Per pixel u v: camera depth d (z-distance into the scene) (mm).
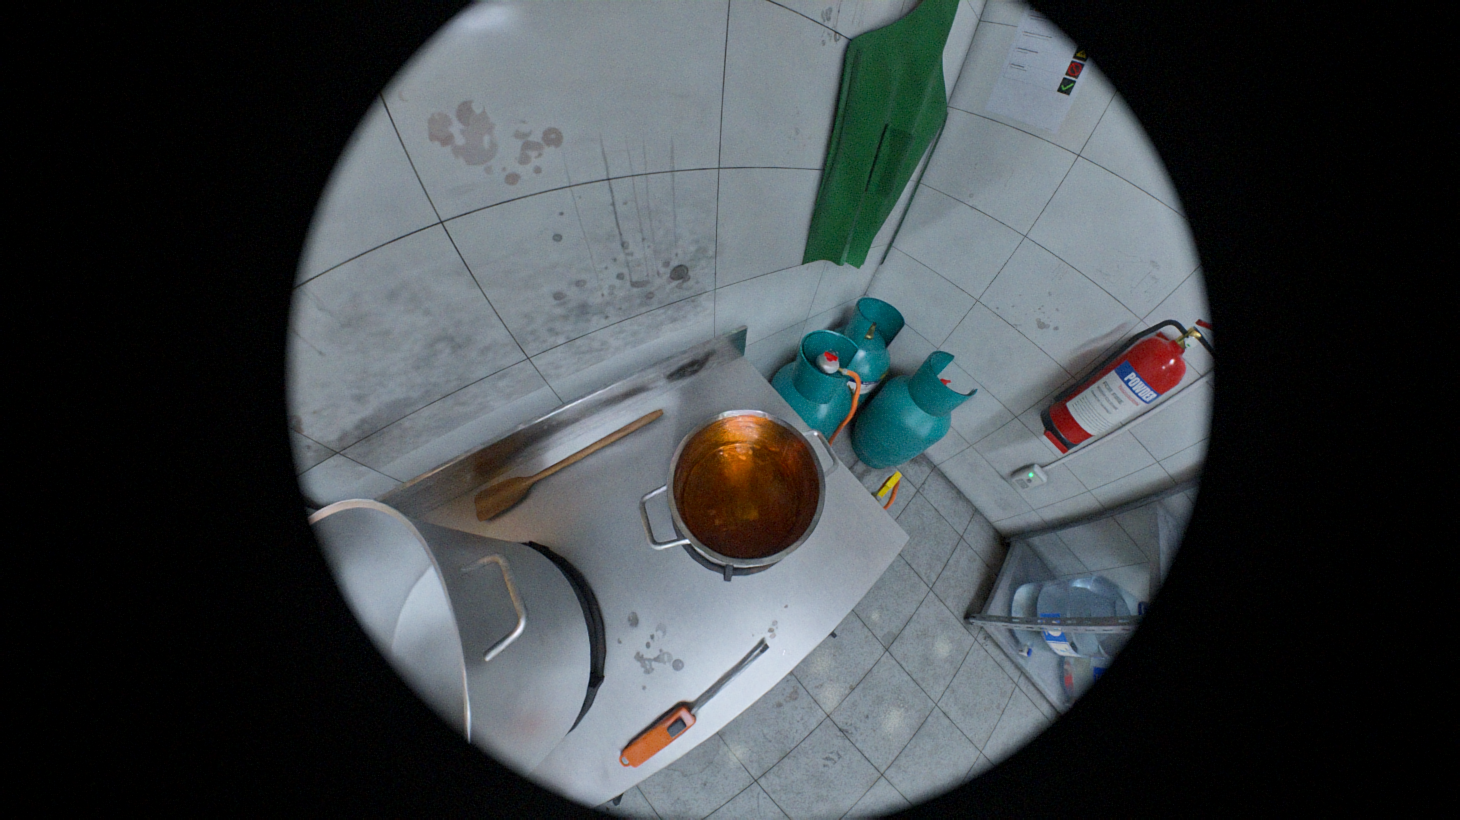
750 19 230
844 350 813
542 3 126
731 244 515
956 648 659
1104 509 551
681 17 197
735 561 280
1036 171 462
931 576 838
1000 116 458
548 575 285
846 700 570
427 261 216
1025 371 699
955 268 772
